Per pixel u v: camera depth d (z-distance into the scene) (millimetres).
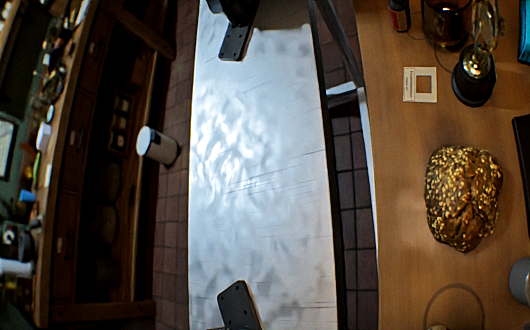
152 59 2169
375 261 1136
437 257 313
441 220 295
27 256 1163
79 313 1339
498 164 275
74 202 1430
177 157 2011
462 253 295
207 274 527
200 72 664
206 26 694
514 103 284
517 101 281
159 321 1801
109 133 1920
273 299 440
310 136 464
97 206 1874
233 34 611
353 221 1230
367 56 425
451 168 294
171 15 2547
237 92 579
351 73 1100
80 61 1503
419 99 365
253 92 554
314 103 472
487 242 279
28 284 1170
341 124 1359
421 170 348
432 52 364
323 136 451
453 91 337
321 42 1517
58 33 1533
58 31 1532
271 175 492
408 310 319
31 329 1461
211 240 538
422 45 375
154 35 2109
